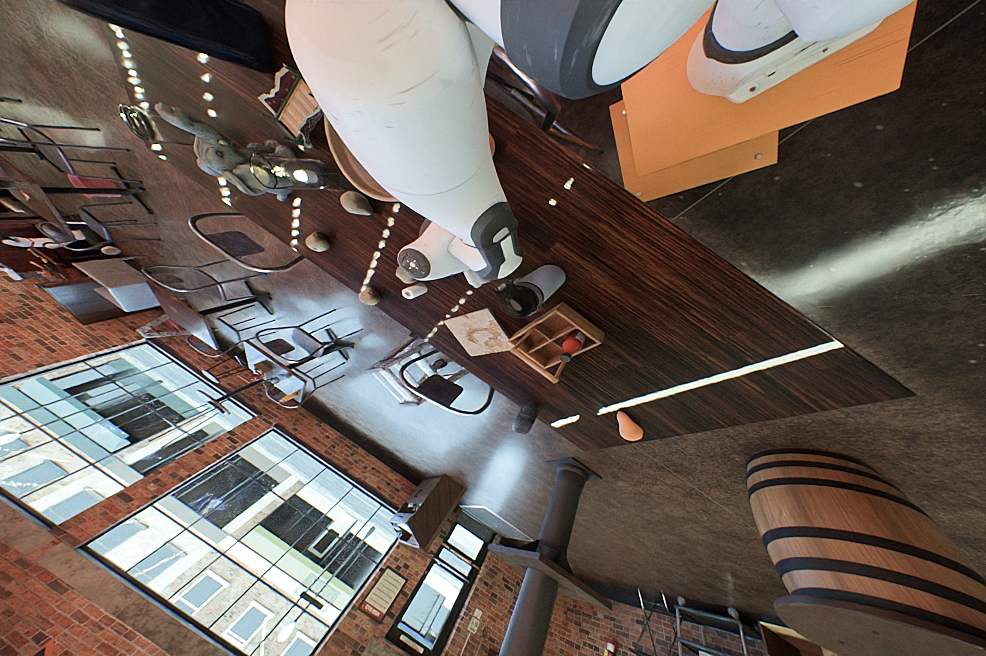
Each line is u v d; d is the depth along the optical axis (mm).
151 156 2582
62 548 3170
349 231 903
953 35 723
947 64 749
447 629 4305
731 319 586
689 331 638
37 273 4064
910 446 1367
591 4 88
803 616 1131
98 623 2979
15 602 2848
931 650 930
